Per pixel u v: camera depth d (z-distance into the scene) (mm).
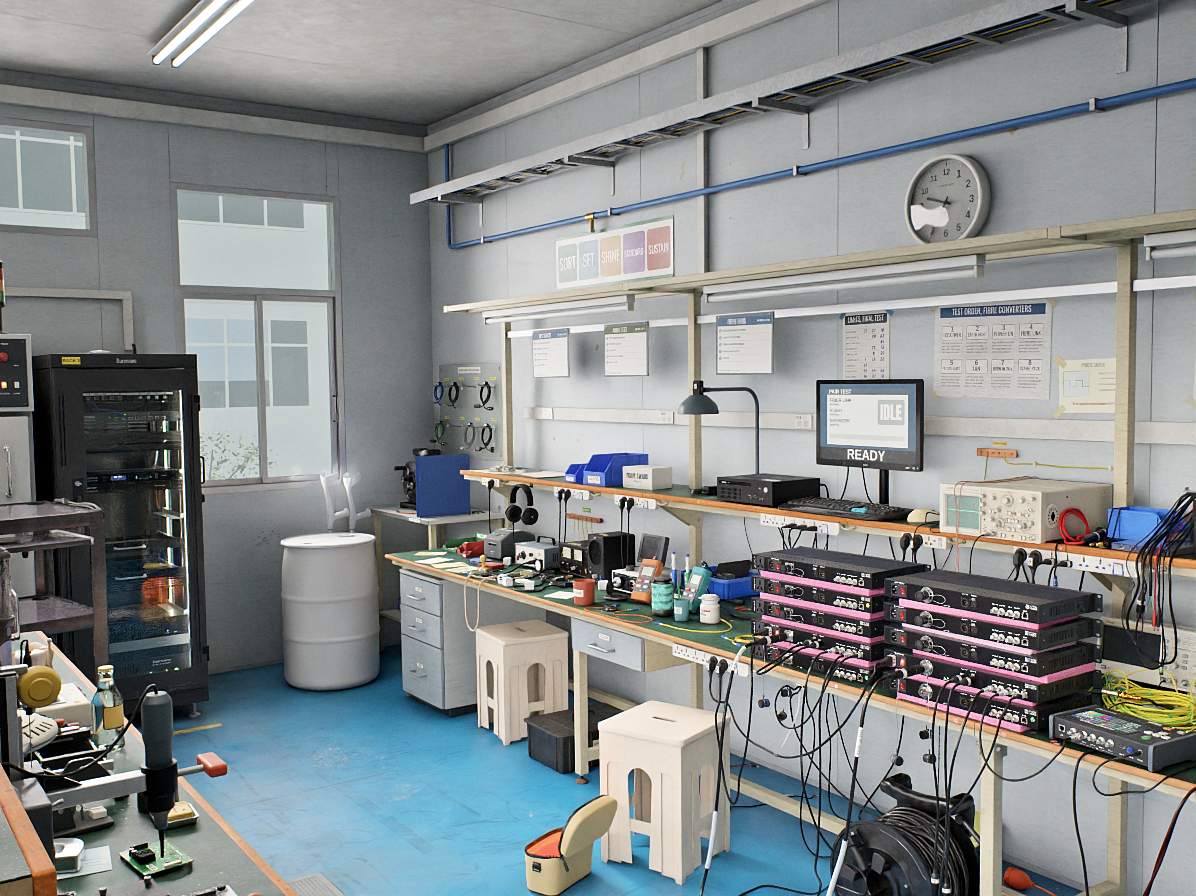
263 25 4624
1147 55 3029
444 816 3927
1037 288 3212
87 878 1688
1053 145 3267
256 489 5999
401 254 6420
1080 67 3187
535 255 5592
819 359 4060
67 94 5333
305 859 3585
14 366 4609
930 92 3610
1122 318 2997
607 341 4934
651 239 4820
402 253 6423
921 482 3712
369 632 5623
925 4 3610
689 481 4507
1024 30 3256
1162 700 2685
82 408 4742
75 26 4608
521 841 3705
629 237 4947
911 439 3528
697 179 4522
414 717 5091
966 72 3497
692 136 4575
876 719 3919
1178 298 2991
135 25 4605
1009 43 3369
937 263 3231
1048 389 3316
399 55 5072
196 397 5011
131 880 1679
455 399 6193
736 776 3953
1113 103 3068
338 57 5091
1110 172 3129
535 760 4495
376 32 4735
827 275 3579
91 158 5456
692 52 4530
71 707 2388
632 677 5089
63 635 4754
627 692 5126
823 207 4010
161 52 4756
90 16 4486
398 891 3352
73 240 5422
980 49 3379
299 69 5278
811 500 3740
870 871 2939
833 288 3576
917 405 3501
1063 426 3263
